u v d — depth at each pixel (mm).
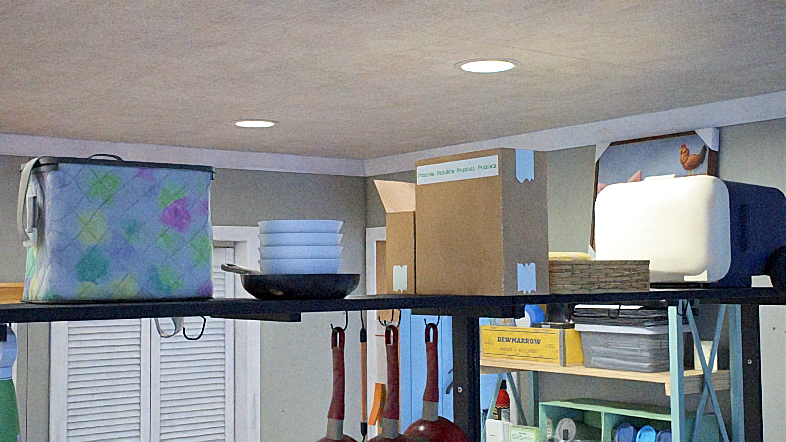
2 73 2823
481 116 3670
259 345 4655
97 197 1716
